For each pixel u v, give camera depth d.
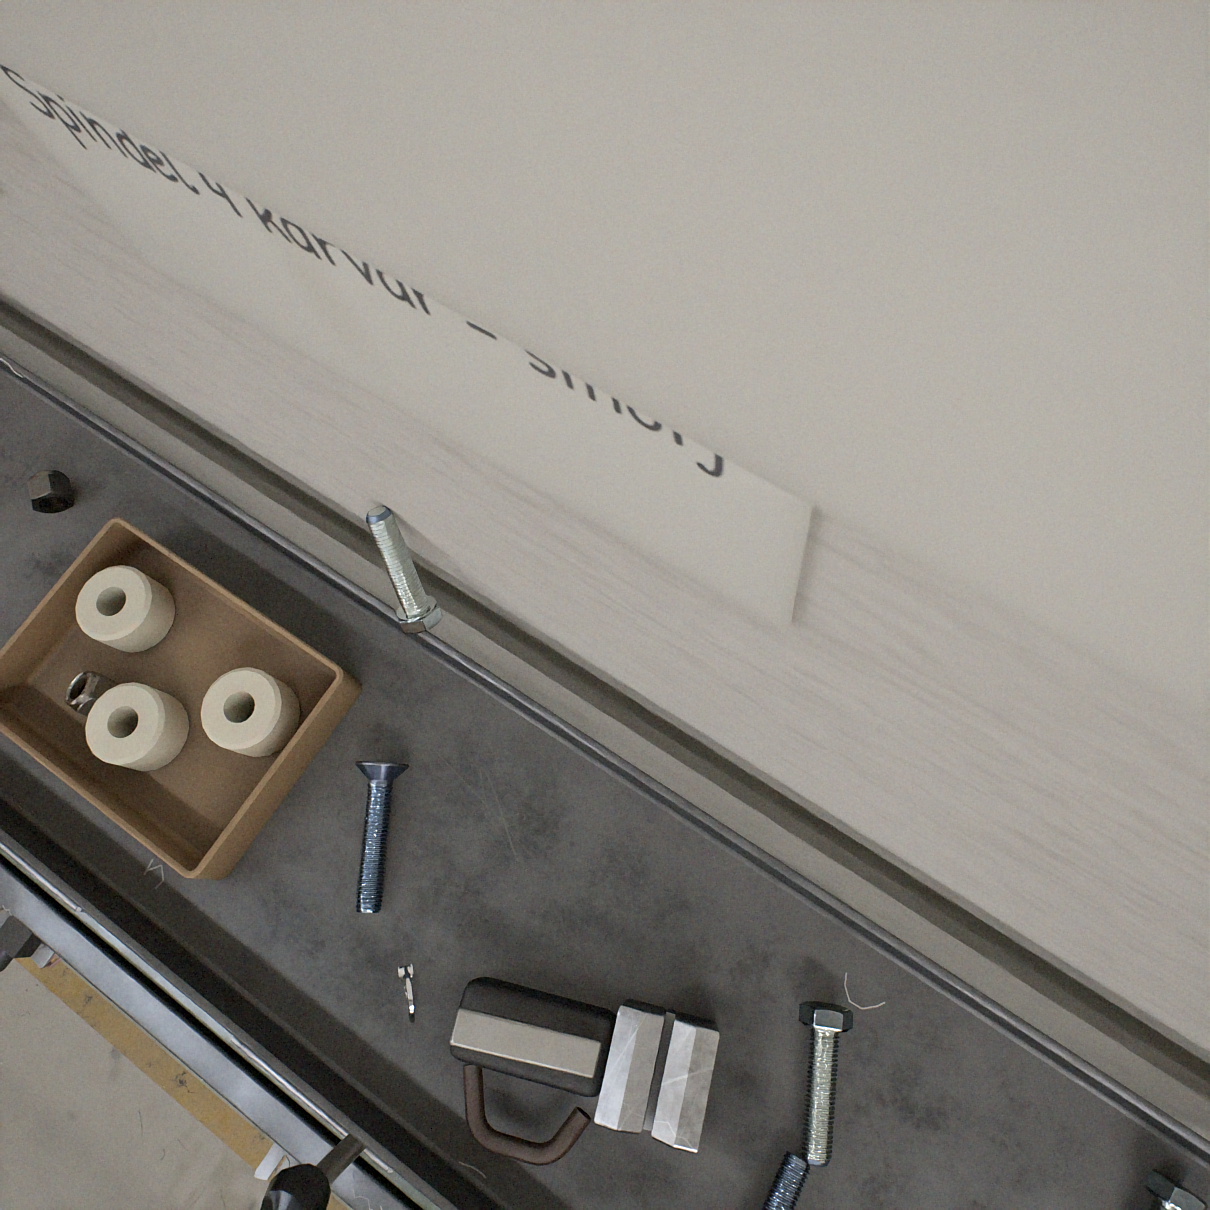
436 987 0.423
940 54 0.071
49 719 0.475
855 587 0.183
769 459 0.145
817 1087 0.385
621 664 0.404
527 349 0.163
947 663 0.188
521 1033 0.376
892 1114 0.392
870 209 0.088
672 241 0.111
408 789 0.451
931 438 0.115
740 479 0.163
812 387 0.120
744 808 0.582
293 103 0.136
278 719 0.440
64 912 0.947
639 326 0.133
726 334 0.121
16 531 0.513
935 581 0.160
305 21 0.117
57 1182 1.746
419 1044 0.416
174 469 0.480
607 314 0.135
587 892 0.429
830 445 0.130
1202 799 0.173
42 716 0.476
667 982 0.415
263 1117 0.865
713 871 0.427
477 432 0.229
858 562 0.172
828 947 0.413
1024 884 0.315
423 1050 0.415
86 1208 1.729
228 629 0.481
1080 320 0.085
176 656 0.479
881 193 0.086
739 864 0.427
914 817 0.325
